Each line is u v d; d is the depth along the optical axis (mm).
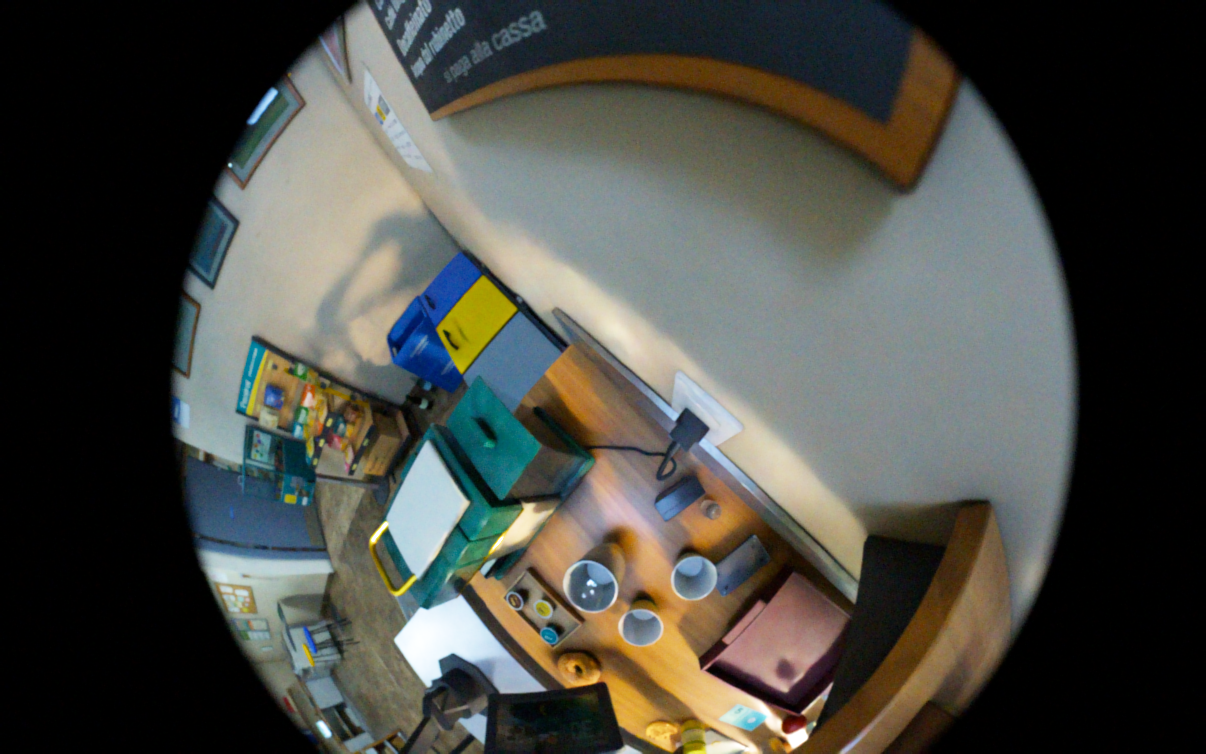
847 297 62
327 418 826
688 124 55
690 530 425
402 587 197
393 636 1129
